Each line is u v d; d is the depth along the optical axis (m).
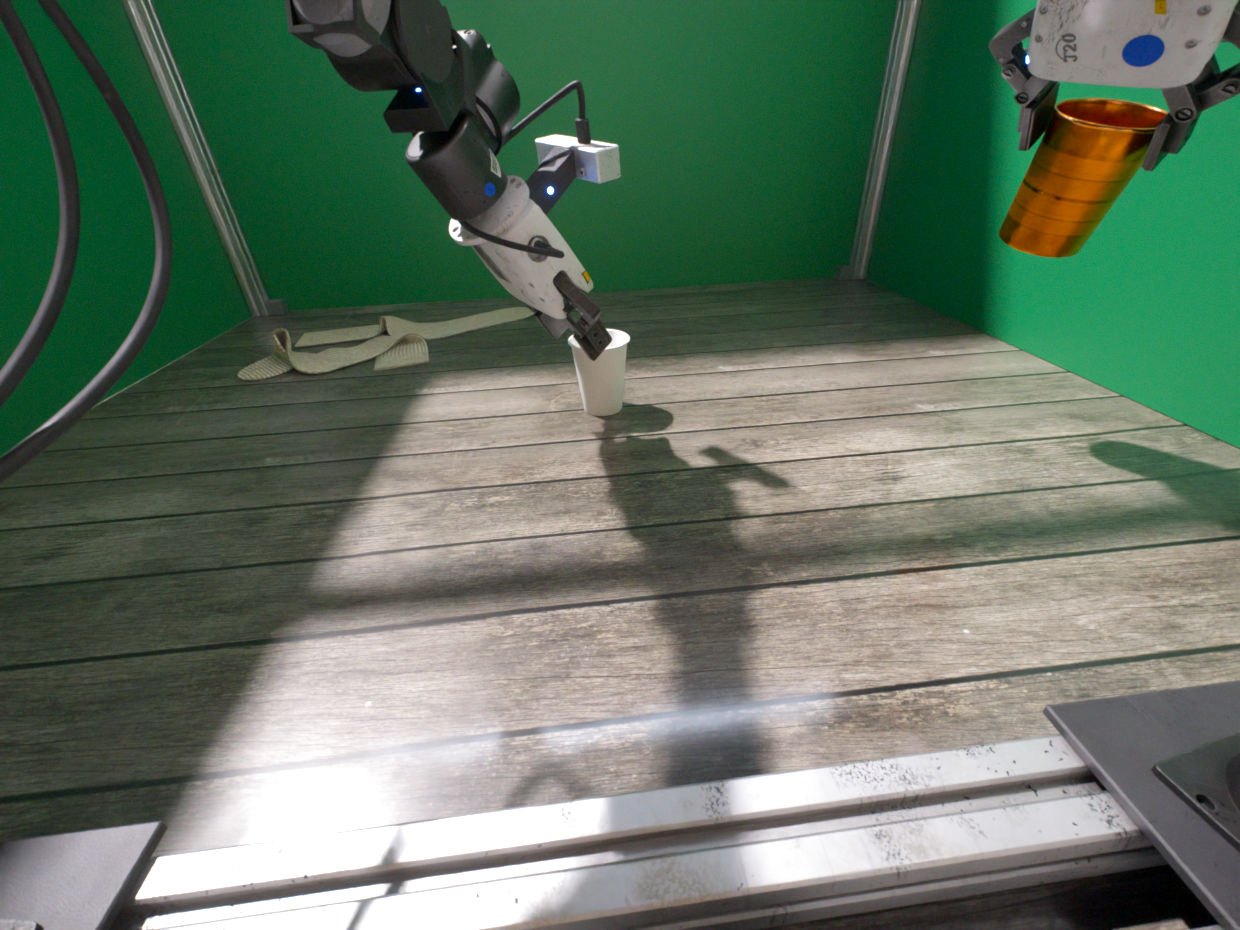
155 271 0.211
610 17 0.870
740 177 1.018
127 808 0.258
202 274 0.897
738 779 0.223
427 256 1.030
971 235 0.815
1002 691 0.296
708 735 0.280
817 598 0.359
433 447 0.557
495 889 0.193
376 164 0.941
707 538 0.417
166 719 0.298
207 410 0.657
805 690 0.300
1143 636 0.324
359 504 0.472
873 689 0.300
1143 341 0.579
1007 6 0.716
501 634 0.342
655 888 0.191
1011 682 0.300
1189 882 0.185
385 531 0.438
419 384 0.706
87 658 0.337
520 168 0.969
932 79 0.872
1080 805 0.210
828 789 0.218
